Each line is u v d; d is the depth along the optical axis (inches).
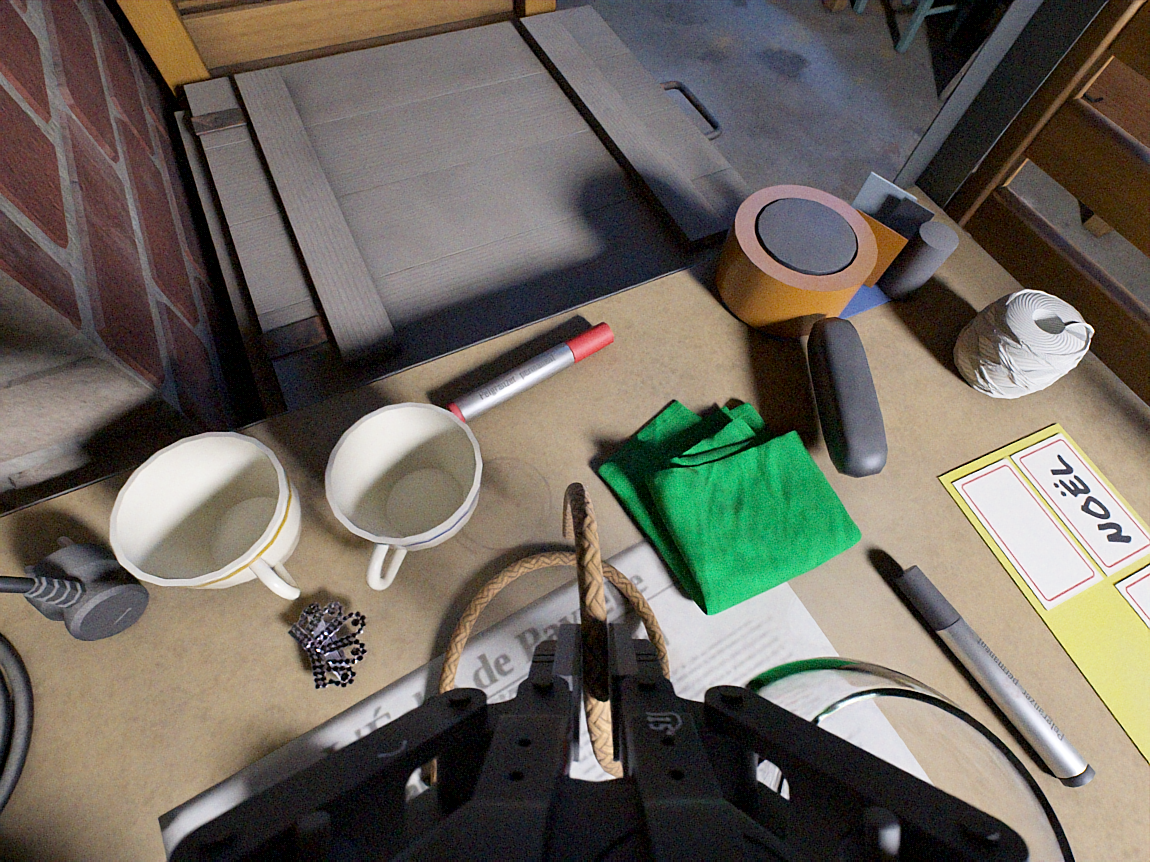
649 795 3.22
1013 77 16.01
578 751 5.27
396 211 20.50
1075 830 11.09
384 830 3.83
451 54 25.12
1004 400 15.77
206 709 10.90
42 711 10.69
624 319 16.05
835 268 14.56
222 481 12.10
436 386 14.58
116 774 10.33
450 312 18.61
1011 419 15.49
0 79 11.98
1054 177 16.94
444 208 20.76
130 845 9.88
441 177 21.49
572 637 6.14
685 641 12.15
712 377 15.37
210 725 10.79
